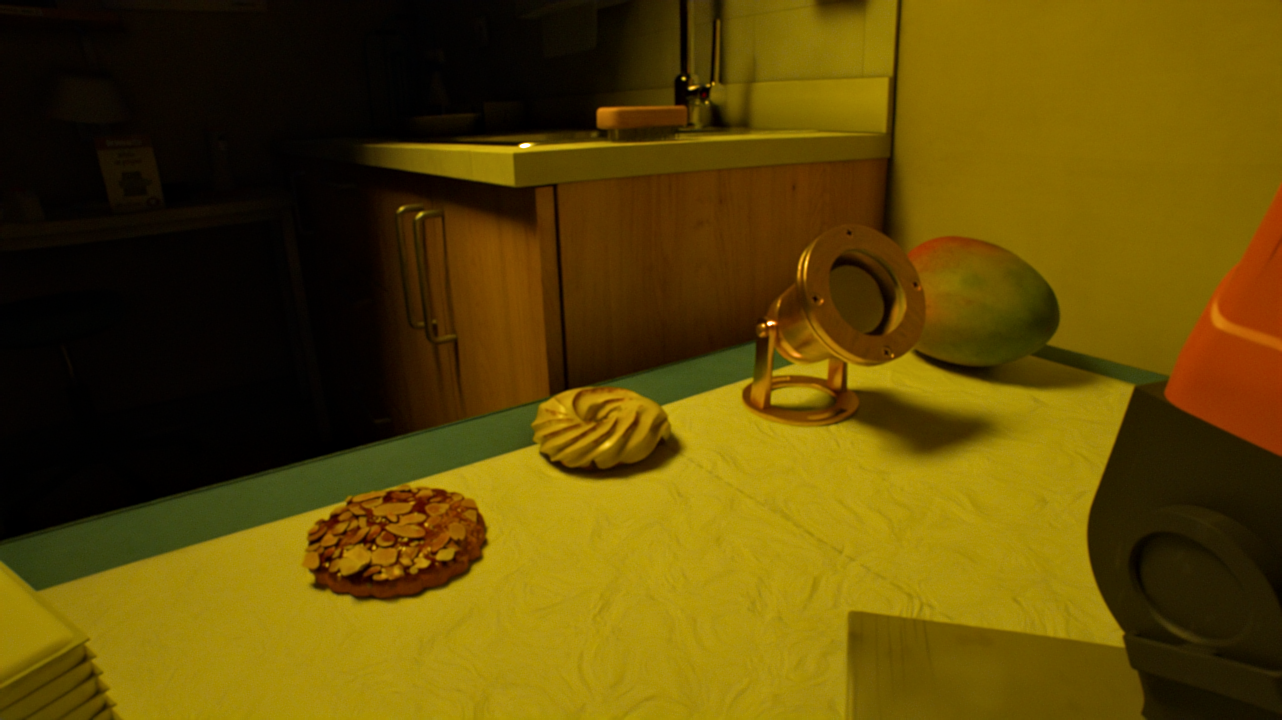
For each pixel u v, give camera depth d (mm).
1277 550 128
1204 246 568
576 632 303
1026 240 705
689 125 994
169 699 263
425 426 1093
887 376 583
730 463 450
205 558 356
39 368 1861
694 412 528
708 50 1054
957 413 506
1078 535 351
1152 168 589
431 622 310
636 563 351
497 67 1715
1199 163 559
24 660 163
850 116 849
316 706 261
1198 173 561
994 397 531
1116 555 155
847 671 262
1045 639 268
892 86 796
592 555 359
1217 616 135
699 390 570
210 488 437
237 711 258
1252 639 128
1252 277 132
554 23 1331
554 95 1496
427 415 1065
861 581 328
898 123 809
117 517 395
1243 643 129
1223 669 129
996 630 275
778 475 432
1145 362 626
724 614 311
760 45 960
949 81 740
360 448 491
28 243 1454
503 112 1570
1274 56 509
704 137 733
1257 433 129
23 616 178
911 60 774
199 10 1851
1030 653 261
